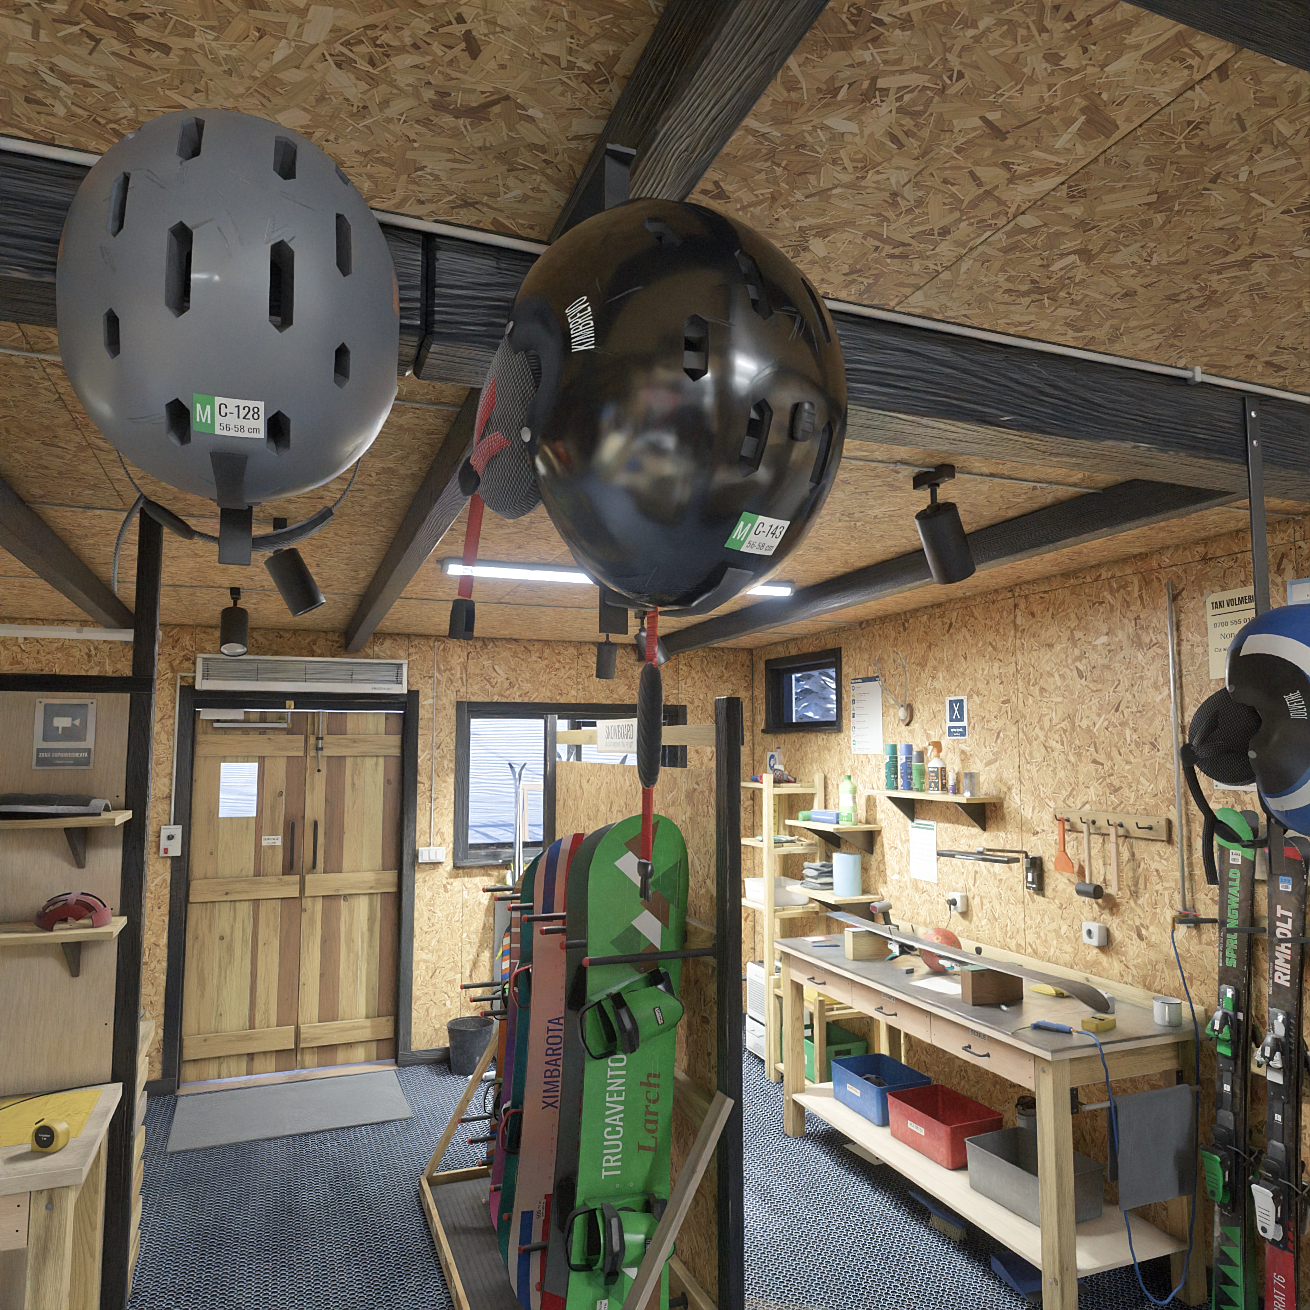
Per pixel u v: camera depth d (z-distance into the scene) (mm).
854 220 1355
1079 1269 3002
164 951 5075
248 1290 3240
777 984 5271
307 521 737
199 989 5225
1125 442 1042
